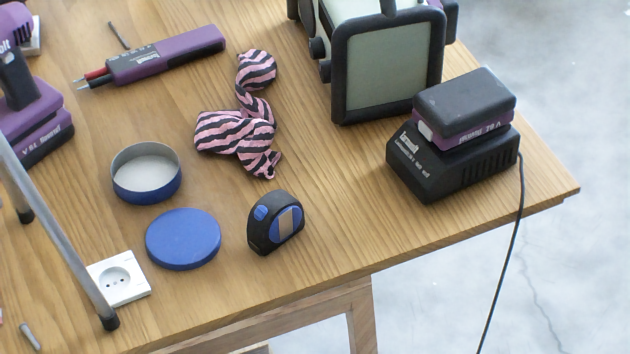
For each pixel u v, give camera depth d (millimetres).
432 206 1360
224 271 1293
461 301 2193
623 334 2121
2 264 1305
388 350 2113
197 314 1249
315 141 1445
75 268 1167
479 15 2851
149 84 1533
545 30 2804
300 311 1855
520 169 1376
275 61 1562
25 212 1335
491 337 2128
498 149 1355
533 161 1412
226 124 1416
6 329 1236
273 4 1658
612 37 2782
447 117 1299
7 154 1065
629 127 2541
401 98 1464
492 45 2762
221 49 1572
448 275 2241
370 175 1400
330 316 1903
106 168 1418
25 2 1681
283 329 1873
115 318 1224
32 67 1567
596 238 2301
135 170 1411
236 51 1580
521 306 2179
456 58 1560
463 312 2173
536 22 2828
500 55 2734
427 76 1447
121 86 1532
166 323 1241
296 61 1561
